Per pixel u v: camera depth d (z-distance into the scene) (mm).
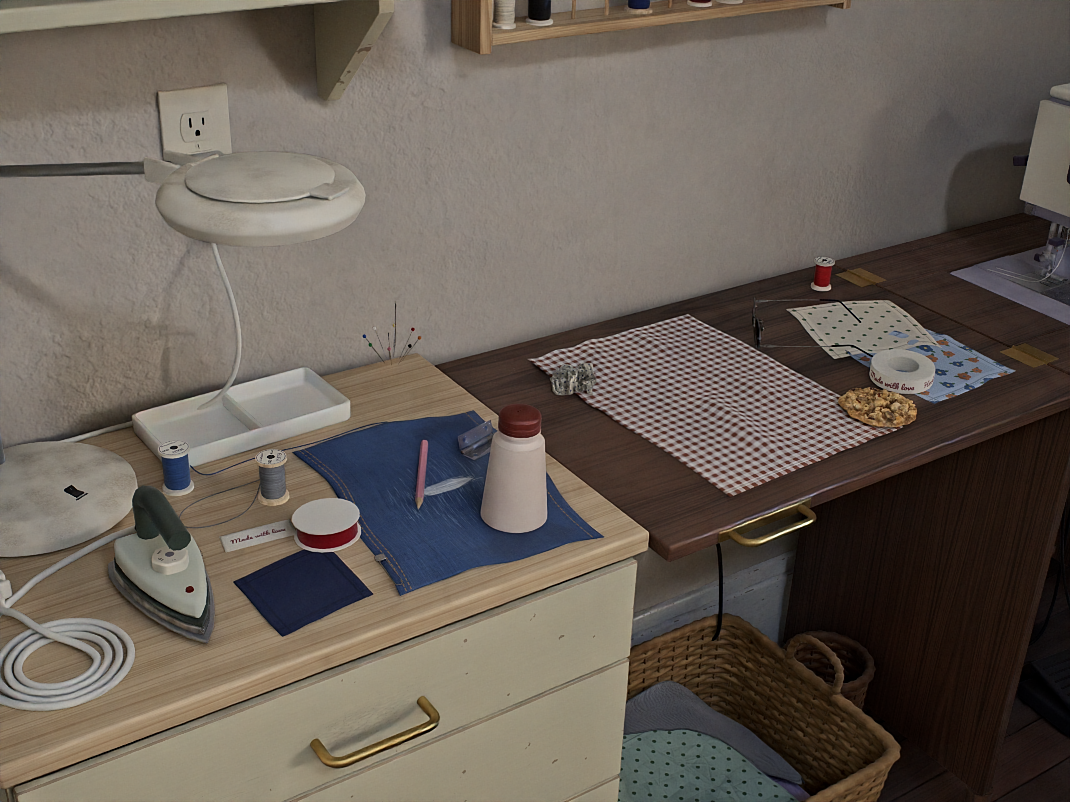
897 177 1929
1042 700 2167
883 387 1530
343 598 1111
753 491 1326
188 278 1367
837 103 1796
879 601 1969
